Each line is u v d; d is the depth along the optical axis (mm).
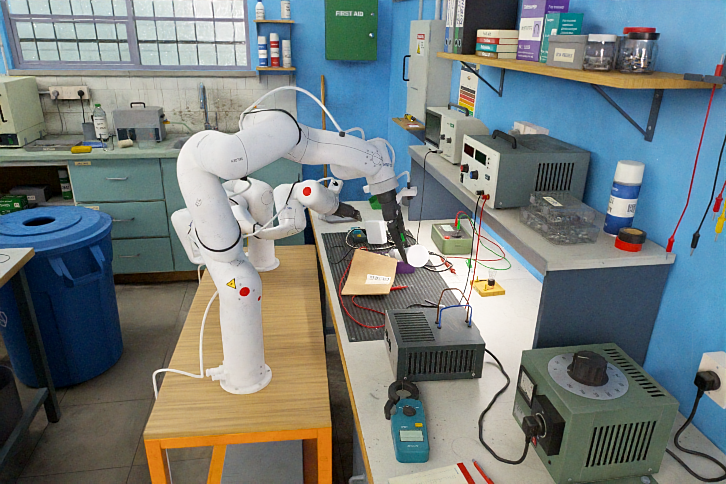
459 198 1560
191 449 2101
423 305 1533
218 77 3545
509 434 1058
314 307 1624
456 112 1904
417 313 1323
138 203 3190
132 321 3000
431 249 1946
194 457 2062
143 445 2116
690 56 1061
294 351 1401
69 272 2262
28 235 2209
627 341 1197
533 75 1697
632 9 1223
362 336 1382
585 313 1147
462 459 994
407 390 1167
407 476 947
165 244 3316
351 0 3374
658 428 922
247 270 1150
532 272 1767
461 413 1114
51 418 2209
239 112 3654
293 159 1168
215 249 1100
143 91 3502
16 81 3080
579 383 948
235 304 1152
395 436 1007
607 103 1330
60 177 3416
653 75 1029
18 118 3083
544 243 1163
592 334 1172
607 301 1144
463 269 1788
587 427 892
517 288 1662
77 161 3041
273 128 1024
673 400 911
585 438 901
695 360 1085
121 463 2027
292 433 1155
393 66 3610
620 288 1136
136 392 2421
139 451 2086
